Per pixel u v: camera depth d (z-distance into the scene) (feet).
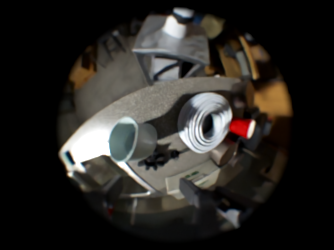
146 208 0.764
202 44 0.723
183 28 0.406
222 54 1.528
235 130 0.706
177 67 2.168
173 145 0.676
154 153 0.562
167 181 0.761
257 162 0.835
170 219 0.552
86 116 2.153
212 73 2.883
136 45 0.534
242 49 1.074
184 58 0.887
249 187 0.542
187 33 0.531
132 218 0.413
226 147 0.630
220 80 0.578
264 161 0.705
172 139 0.652
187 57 0.850
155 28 0.432
